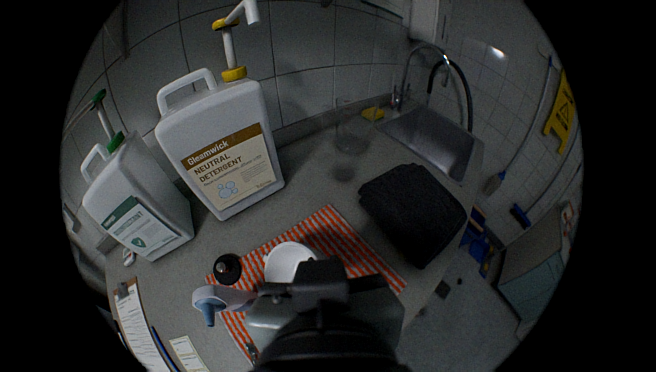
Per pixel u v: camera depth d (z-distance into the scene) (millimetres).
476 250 927
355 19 360
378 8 358
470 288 706
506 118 591
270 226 315
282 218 329
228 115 200
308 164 442
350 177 409
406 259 259
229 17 110
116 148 103
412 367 374
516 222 650
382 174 390
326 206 346
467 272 817
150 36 100
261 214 333
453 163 750
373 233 303
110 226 92
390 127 655
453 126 673
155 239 188
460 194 357
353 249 278
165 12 88
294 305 67
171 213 216
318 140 519
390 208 306
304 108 482
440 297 741
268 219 326
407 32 514
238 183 276
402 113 684
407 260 257
